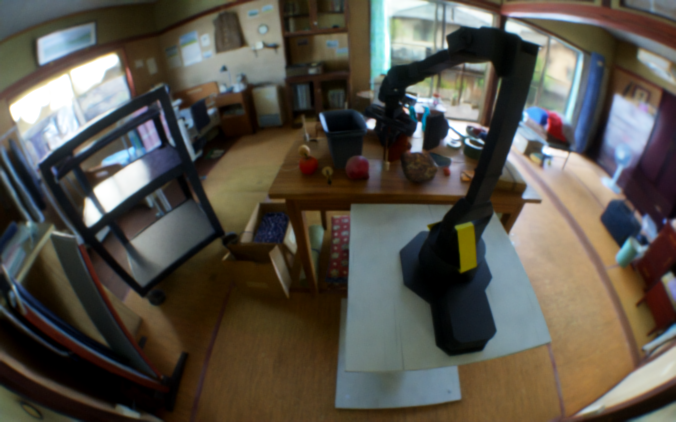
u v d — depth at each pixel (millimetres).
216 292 1186
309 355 939
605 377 509
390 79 427
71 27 643
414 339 365
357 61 2549
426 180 677
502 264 462
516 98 209
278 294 1138
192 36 2190
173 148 1121
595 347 671
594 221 1404
